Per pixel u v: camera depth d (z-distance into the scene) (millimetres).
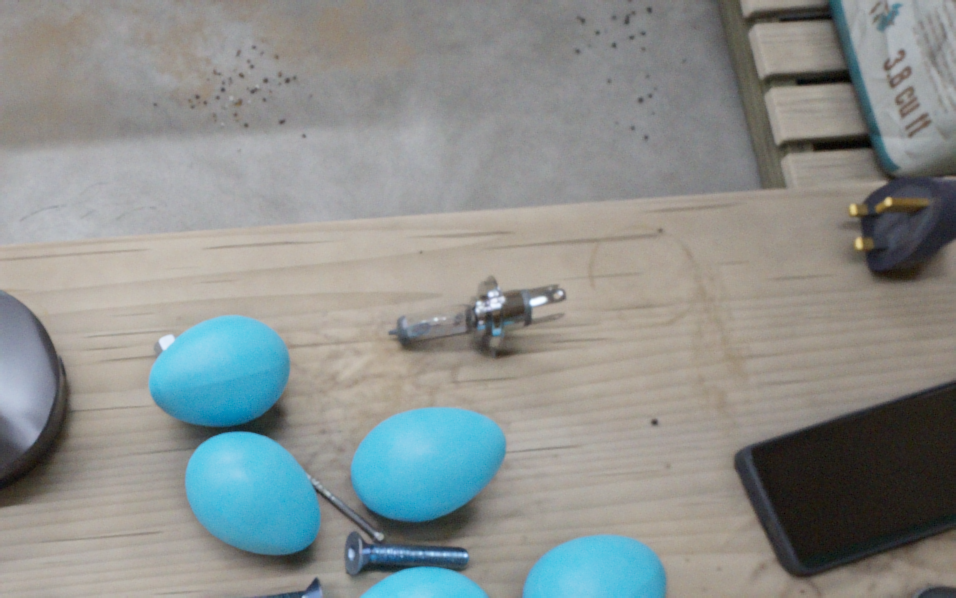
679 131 1424
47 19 1464
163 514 421
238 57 1450
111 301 443
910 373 436
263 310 442
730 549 418
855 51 1298
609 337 439
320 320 441
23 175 1406
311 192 1401
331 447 428
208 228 1388
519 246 449
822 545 407
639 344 439
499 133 1423
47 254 448
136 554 417
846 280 446
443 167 1410
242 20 1465
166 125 1425
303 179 1406
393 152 1416
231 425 404
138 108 1431
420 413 379
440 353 438
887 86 1250
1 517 420
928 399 422
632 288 445
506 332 440
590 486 424
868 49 1273
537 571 381
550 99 1436
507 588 414
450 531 419
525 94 1437
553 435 429
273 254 448
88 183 1404
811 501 412
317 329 440
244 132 1422
